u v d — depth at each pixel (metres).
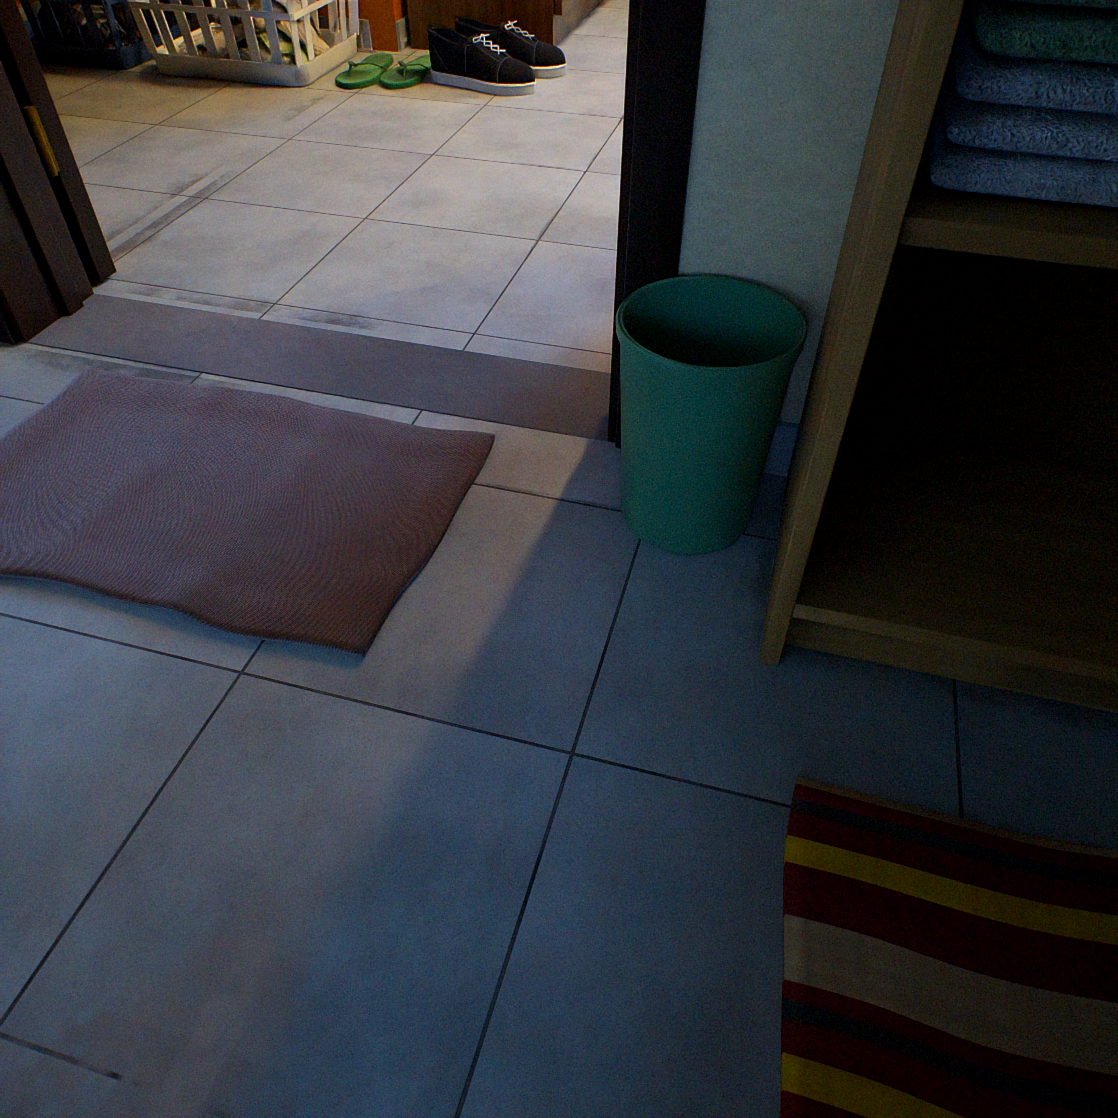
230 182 1.663
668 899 0.661
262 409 1.107
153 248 1.459
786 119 0.776
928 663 0.807
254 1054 0.584
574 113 1.950
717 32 0.745
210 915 0.652
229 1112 0.560
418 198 1.610
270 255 1.441
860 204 0.667
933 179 0.542
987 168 0.535
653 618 0.866
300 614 0.855
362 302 1.327
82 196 1.287
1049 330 0.821
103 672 0.816
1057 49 0.474
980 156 0.541
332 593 0.877
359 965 0.626
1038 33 0.474
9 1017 0.601
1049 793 0.726
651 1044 0.589
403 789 0.728
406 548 0.923
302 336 1.251
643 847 0.691
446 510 0.966
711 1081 0.573
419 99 2.019
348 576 0.895
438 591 0.892
